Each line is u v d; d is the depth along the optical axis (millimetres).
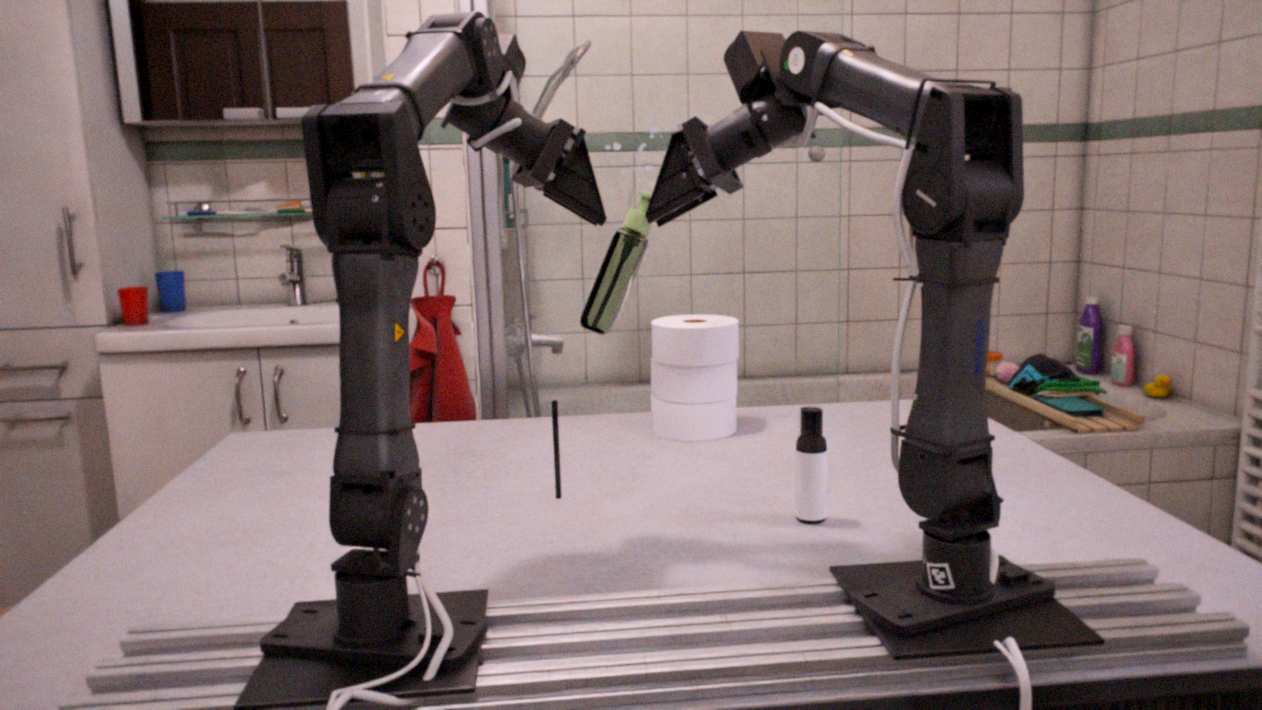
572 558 1107
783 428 1650
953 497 858
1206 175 2253
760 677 810
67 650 917
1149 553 1083
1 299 2176
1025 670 759
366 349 810
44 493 2262
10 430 2228
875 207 2707
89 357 2219
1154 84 2428
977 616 861
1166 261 2410
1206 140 2248
